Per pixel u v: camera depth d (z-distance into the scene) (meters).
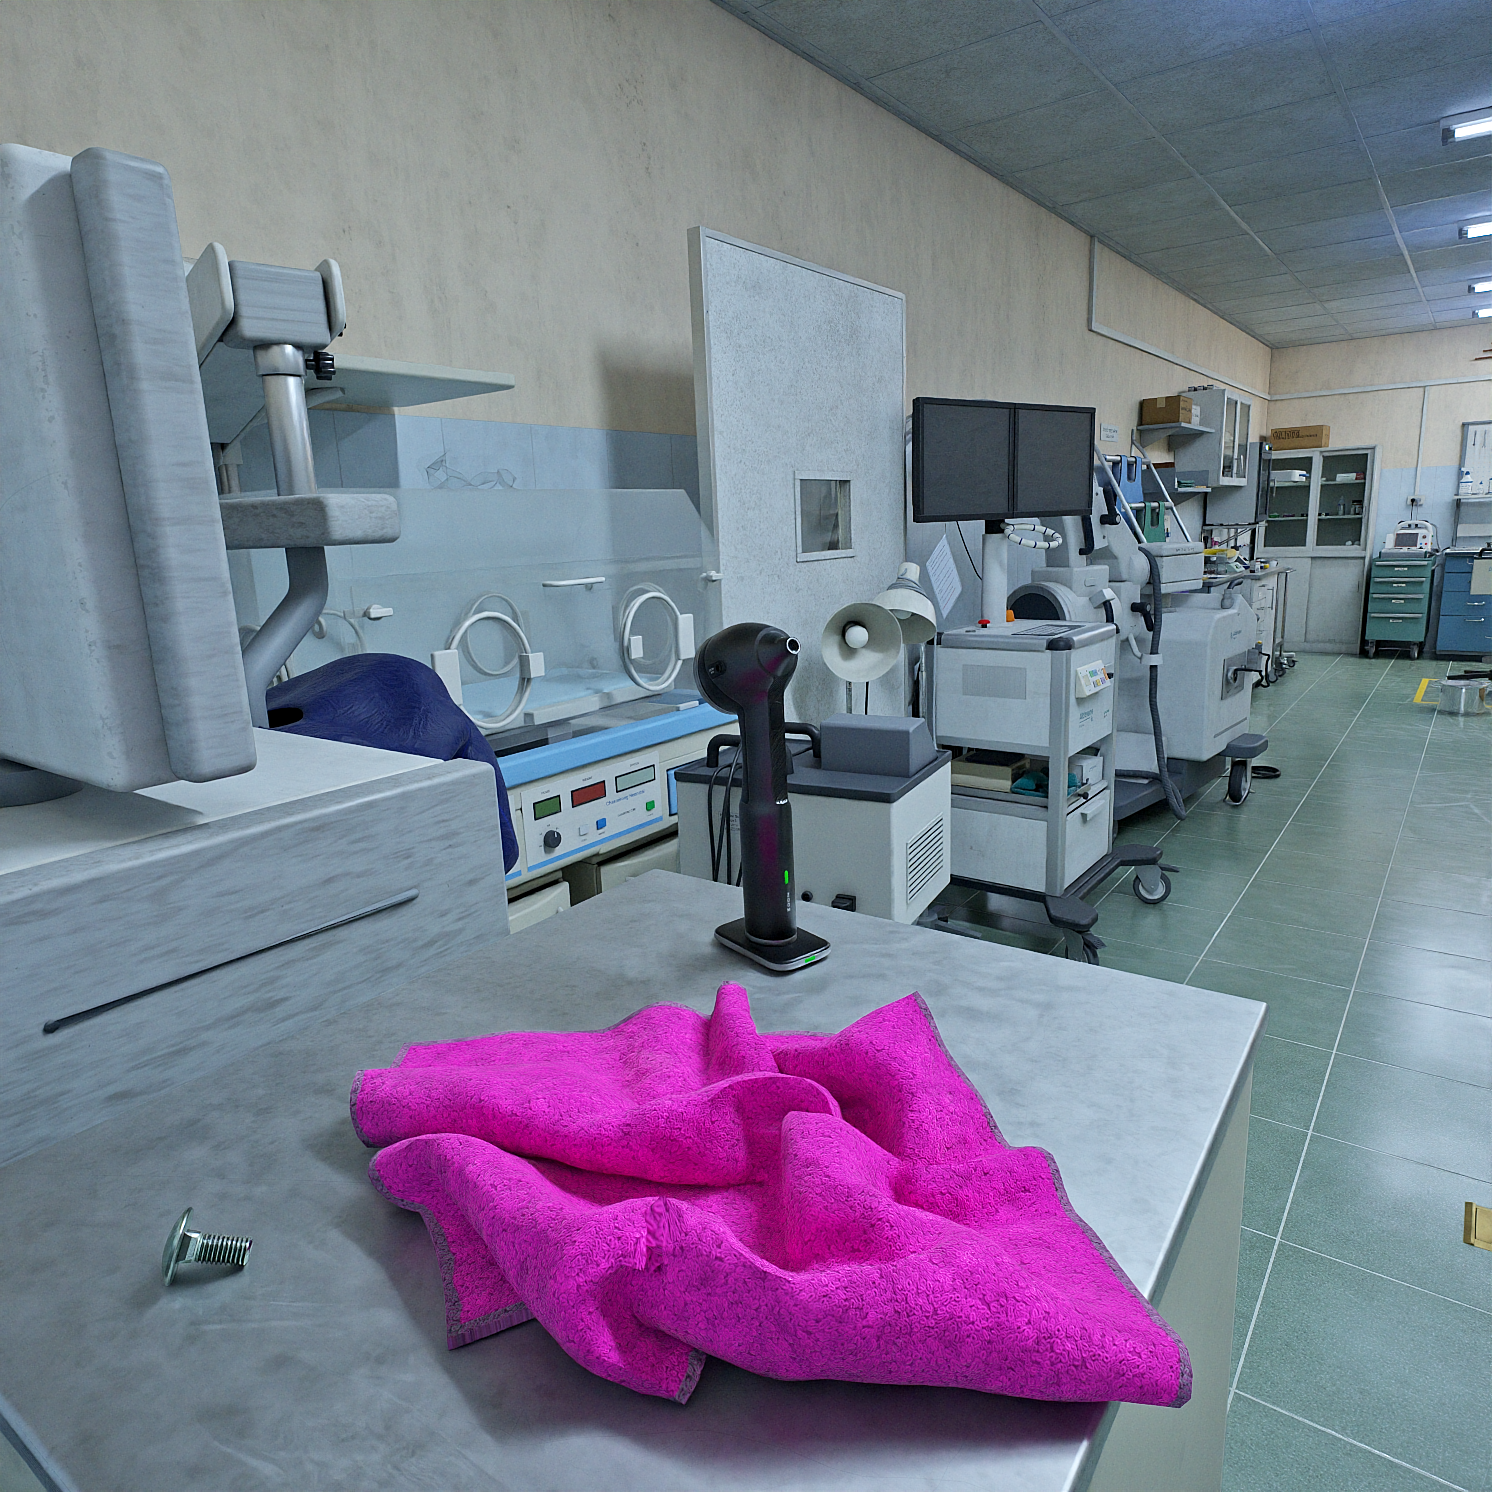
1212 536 7.933
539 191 2.272
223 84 1.709
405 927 0.719
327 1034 0.502
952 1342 0.270
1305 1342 1.633
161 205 0.552
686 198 2.667
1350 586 8.800
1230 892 3.535
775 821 0.549
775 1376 0.282
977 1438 0.268
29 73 1.490
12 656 0.650
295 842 0.645
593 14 2.350
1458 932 3.138
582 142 2.360
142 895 0.573
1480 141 3.977
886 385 2.771
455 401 2.145
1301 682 7.563
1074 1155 0.384
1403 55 3.174
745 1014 0.450
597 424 2.485
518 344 2.265
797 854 1.629
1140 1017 0.486
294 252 1.835
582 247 2.391
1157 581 4.122
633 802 1.904
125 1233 0.362
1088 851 3.223
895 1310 0.271
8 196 0.528
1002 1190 0.347
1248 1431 1.481
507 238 2.213
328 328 1.102
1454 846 3.906
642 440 2.618
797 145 3.041
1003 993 0.516
